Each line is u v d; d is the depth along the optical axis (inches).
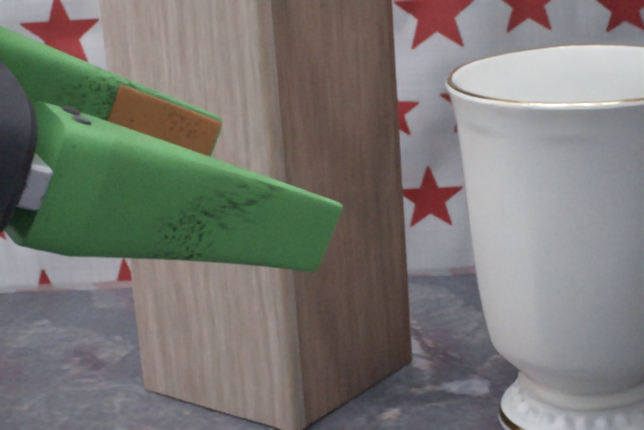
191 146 16.70
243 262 14.01
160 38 18.90
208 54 18.44
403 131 24.14
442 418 19.57
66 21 24.06
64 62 15.63
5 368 22.35
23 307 24.88
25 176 11.81
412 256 24.80
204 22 18.33
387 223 20.44
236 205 13.61
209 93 18.62
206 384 20.26
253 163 18.48
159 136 16.45
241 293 19.29
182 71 18.82
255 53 17.93
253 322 19.31
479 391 20.30
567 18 23.33
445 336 22.29
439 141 24.14
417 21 23.56
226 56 18.25
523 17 23.39
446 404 19.98
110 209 12.49
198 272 19.71
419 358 21.55
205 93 18.67
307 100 18.64
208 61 18.47
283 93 18.24
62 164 12.03
